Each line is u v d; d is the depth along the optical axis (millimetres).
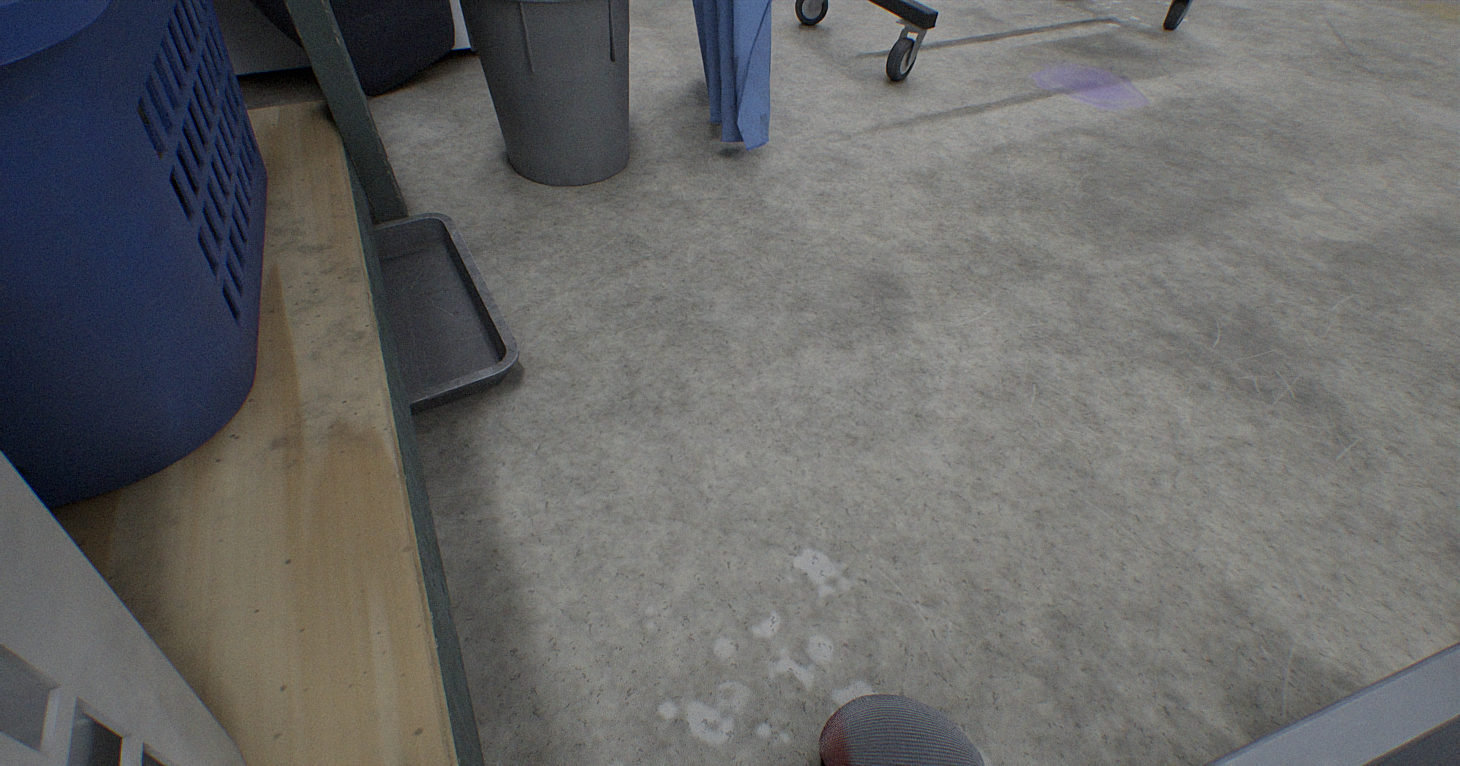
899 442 656
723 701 476
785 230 917
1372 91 1412
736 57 903
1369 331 820
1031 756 460
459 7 1219
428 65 1262
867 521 589
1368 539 602
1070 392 718
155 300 346
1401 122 1299
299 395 455
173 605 348
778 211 951
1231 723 482
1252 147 1183
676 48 1390
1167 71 1437
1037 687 493
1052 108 1263
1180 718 483
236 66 1126
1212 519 609
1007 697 487
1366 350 793
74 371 325
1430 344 808
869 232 924
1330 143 1212
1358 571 577
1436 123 1304
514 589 528
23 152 263
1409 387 750
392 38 1106
